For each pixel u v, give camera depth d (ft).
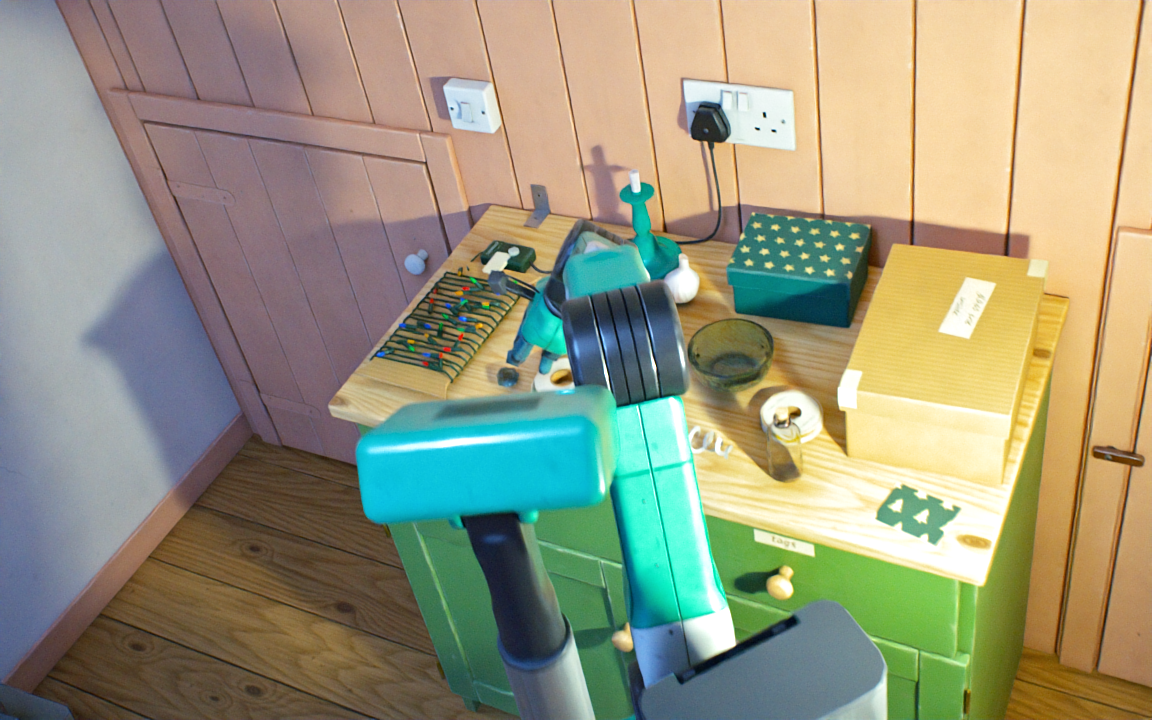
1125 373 5.543
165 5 6.865
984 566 4.512
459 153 6.584
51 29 7.277
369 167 6.894
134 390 8.353
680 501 3.625
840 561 4.867
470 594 6.384
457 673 6.981
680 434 3.553
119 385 8.229
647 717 3.208
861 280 5.642
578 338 3.422
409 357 5.722
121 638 8.207
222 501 8.986
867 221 5.700
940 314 4.950
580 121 6.075
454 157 6.584
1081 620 6.675
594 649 6.182
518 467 2.477
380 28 6.269
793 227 5.687
